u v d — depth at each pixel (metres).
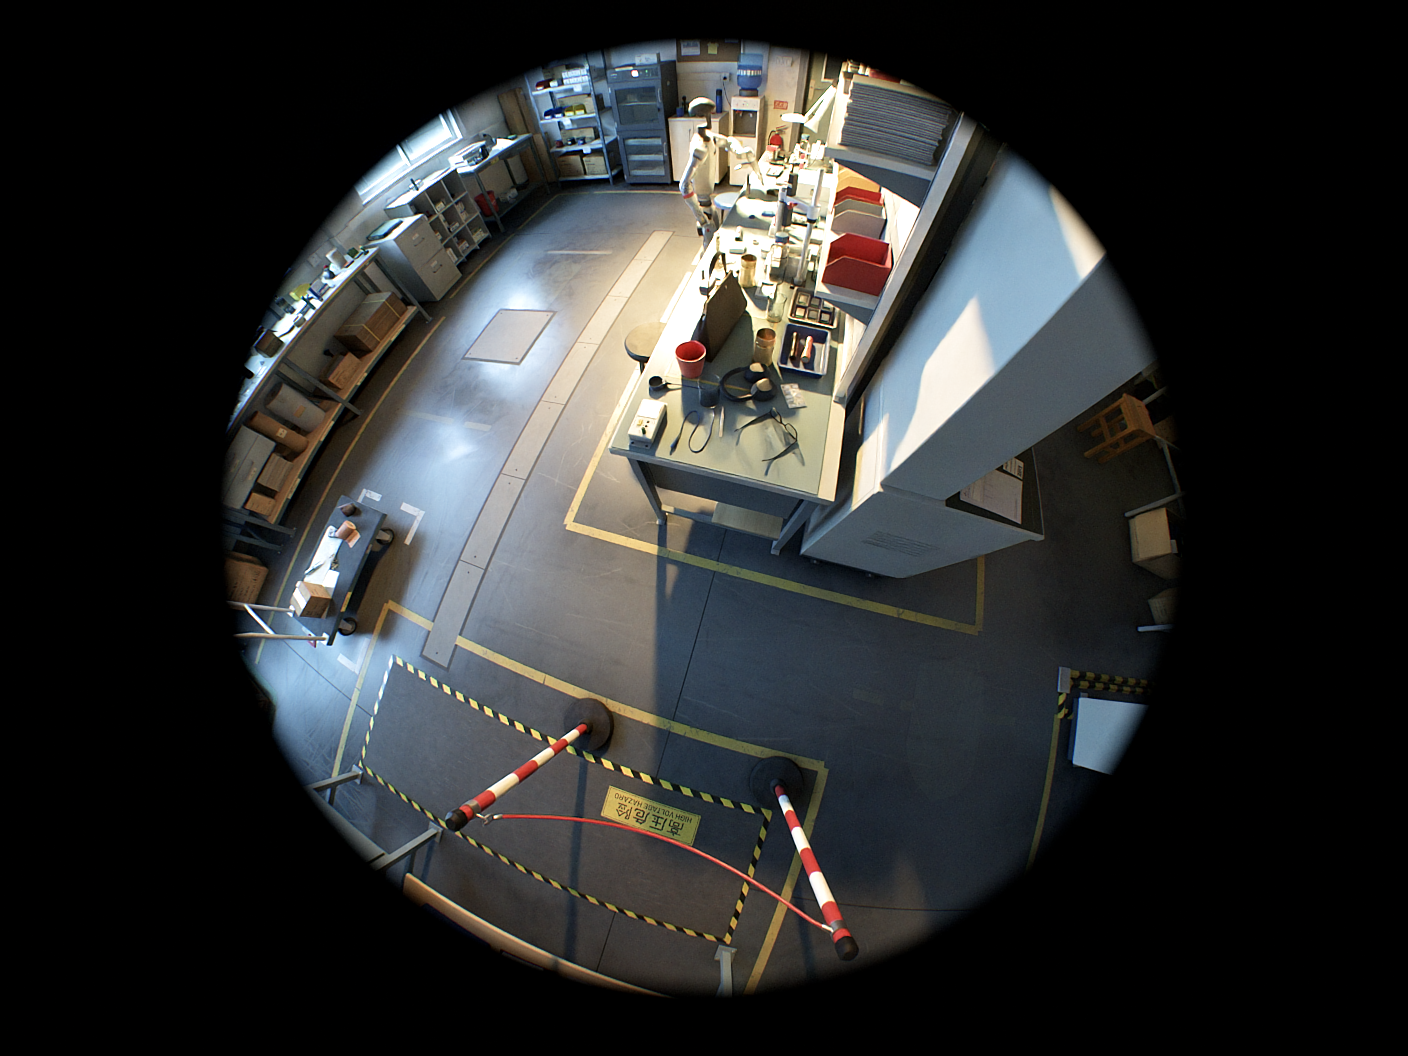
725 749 1.366
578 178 3.314
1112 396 2.016
